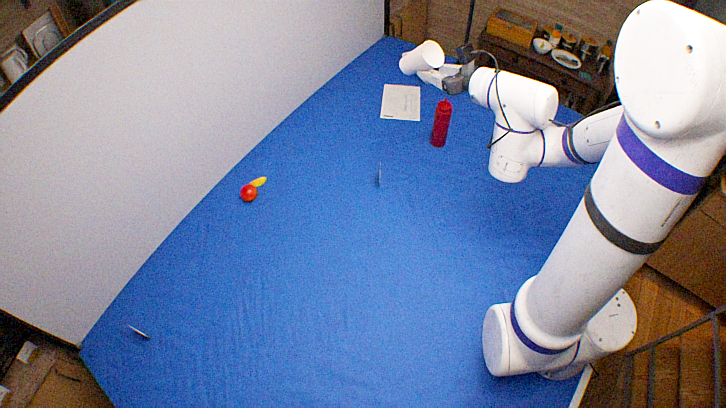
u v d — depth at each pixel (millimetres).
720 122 193
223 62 953
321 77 1415
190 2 744
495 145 790
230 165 1207
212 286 983
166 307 945
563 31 1730
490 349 689
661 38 208
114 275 925
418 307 935
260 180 1169
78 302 819
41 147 570
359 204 1121
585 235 397
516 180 802
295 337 900
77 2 771
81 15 829
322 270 1005
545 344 538
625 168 310
